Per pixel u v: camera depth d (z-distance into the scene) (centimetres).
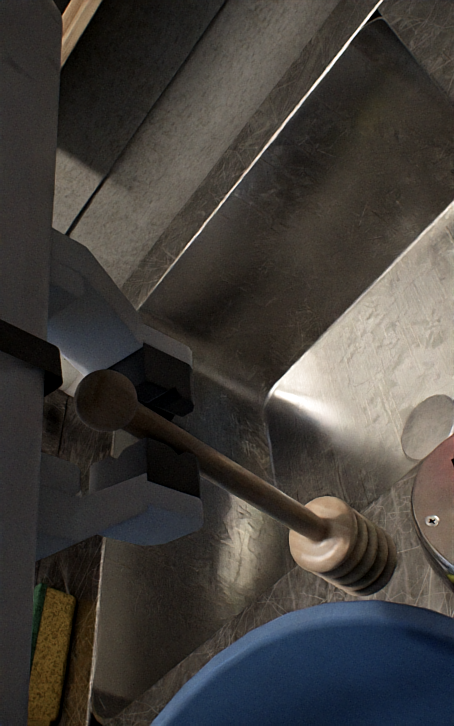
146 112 82.7
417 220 80.7
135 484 14.6
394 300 80.4
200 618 63.4
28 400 12.3
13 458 11.6
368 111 73.3
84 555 64.9
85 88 80.8
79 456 78.1
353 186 77.9
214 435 82.6
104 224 90.7
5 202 13.8
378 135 74.8
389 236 81.6
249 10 77.3
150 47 78.7
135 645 57.6
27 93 15.7
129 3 76.0
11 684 10.1
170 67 80.0
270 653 22.2
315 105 72.7
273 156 75.5
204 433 81.7
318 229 80.7
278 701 23.7
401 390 72.5
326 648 21.3
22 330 12.5
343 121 73.8
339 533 20.0
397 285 81.3
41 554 13.2
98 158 85.5
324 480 76.0
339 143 75.1
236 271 83.2
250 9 77.3
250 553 73.0
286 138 74.5
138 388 16.4
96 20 76.8
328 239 81.5
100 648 55.5
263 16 77.7
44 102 16.0
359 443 74.1
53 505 12.8
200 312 86.1
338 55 70.1
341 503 20.5
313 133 74.3
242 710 24.0
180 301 85.1
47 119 15.9
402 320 77.6
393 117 73.8
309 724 24.3
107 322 16.4
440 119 74.2
